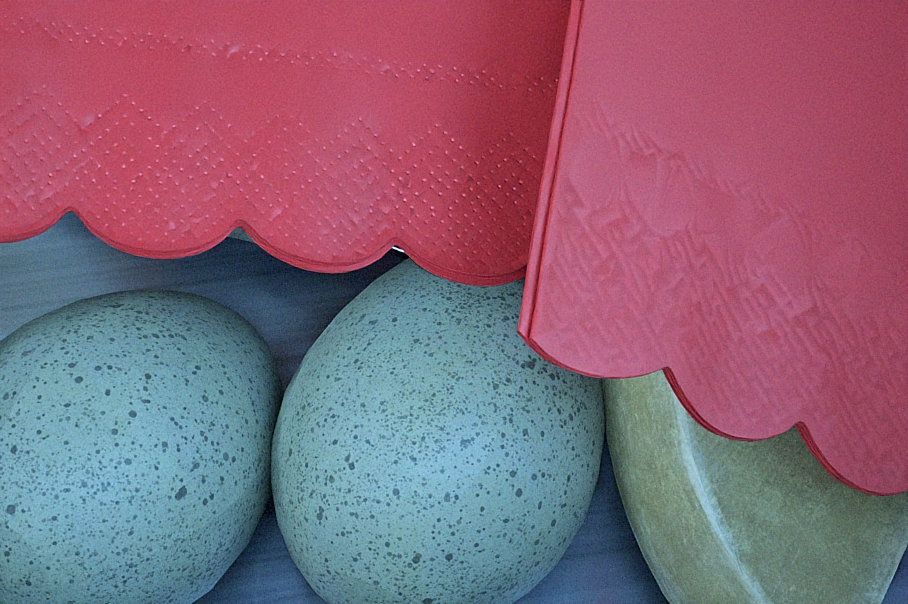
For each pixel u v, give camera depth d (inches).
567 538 17.25
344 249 16.11
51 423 16.48
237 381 17.33
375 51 16.83
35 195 15.63
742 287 16.24
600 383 17.55
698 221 16.20
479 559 16.67
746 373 16.00
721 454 16.84
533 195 16.71
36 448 16.42
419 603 16.79
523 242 16.53
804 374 16.21
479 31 17.15
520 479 16.66
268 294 19.60
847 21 17.65
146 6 16.44
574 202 15.73
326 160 16.33
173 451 16.65
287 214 16.06
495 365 16.76
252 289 19.63
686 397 15.64
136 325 17.15
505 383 16.73
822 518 17.12
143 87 16.18
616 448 17.45
